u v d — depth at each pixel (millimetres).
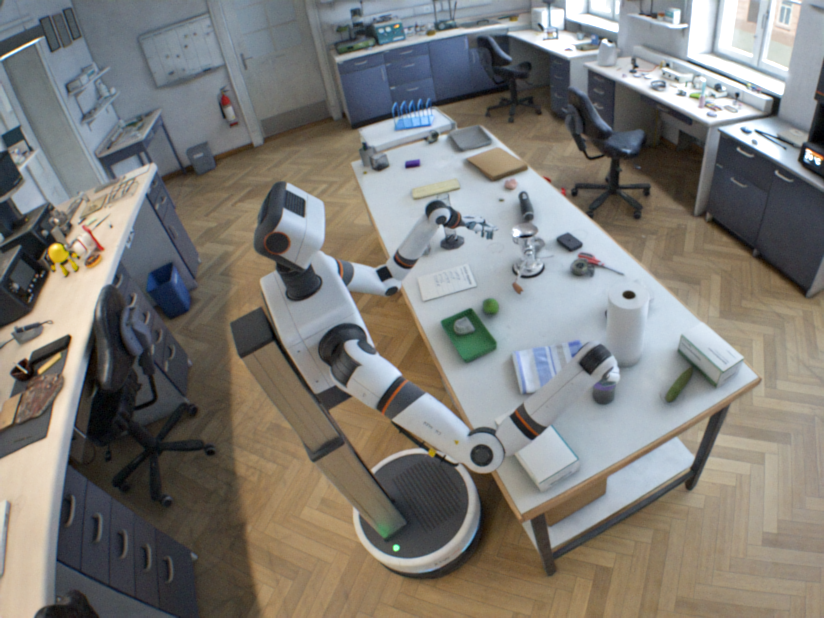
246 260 3280
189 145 4404
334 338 944
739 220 3340
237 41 4214
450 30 5063
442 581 1772
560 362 1521
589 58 4499
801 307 3010
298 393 1057
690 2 3586
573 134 3267
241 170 4457
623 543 1929
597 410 1409
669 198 3922
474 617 1675
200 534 1769
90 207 2159
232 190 4130
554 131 4877
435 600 1712
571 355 1536
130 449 2031
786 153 2879
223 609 1546
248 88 4615
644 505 1873
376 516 1515
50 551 828
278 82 4805
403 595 1713
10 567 735
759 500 2068
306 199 917
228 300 2946
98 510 1154
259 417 2281
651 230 3575
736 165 3149
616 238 3490
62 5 2541
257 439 2182
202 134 4433
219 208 3881
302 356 931
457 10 5321
